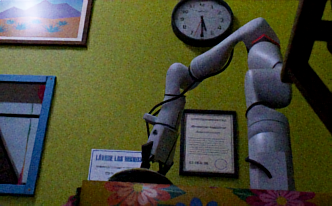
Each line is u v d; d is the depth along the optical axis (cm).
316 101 94.3
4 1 333.8
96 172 263.9
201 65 201.5
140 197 126.2
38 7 328.8
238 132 270.6
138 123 278.0
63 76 298.5
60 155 271.0
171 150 201.8
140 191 127.2
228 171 258.9
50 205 256.4
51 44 310.2
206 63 200.2
